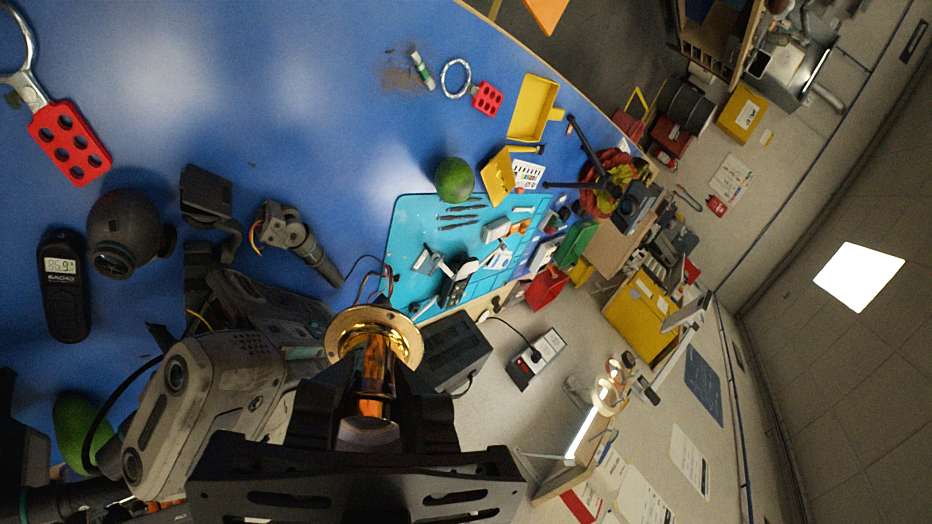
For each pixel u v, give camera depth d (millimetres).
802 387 1612
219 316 213
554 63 1534
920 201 1087
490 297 980
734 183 3362
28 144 73
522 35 1245
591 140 772
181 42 132
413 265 541
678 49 2305
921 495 452
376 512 90
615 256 1282
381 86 287
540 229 875
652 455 985
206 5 132
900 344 902
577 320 1424
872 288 1326
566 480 590
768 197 3067
